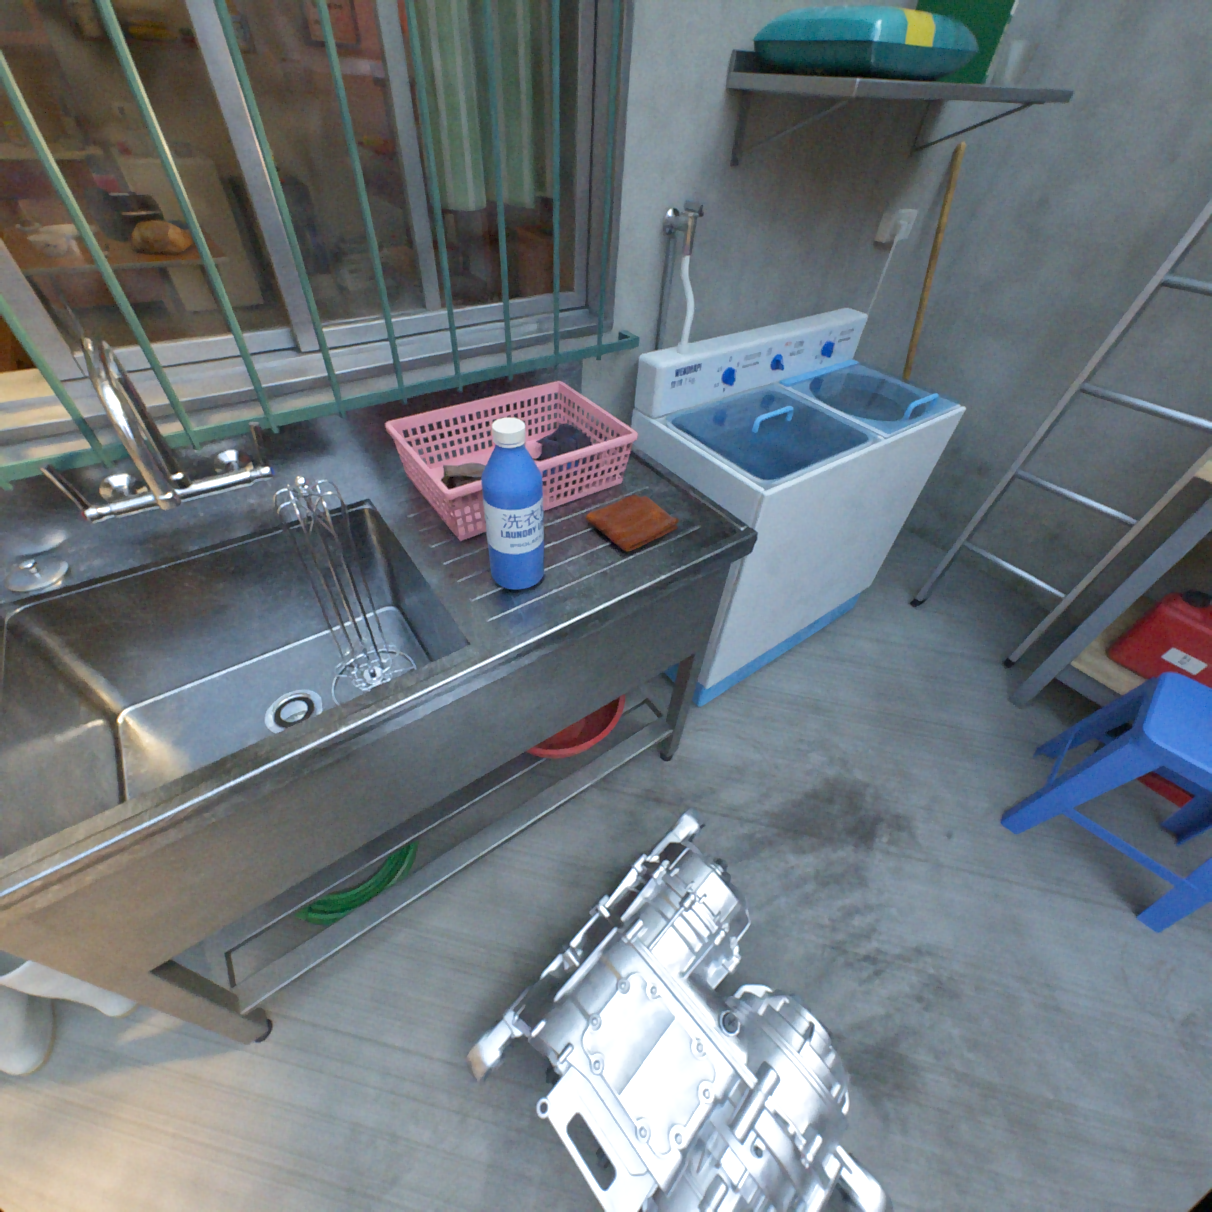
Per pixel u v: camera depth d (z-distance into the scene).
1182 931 1.299
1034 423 1.897
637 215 1.114
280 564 0.980
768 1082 0.859
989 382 1.959
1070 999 1.188
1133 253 1.576
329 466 1.024
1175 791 1.516
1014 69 1.527
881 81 0.918
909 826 1.438
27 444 0.781
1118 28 1.456
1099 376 1.723
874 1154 1.002
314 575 1.032
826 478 1.215
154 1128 0.982
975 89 1.060
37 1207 0.902
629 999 0.925
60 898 0.551
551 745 1.361
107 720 0.922
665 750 1.498
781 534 1.247
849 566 1.658
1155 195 1.508
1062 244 1.684
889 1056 1.099
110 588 0.844
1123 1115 1.061
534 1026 0.924
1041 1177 0.995
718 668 1.508
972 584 2.165
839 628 1.950
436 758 0.837
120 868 0.573
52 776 0.710
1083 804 1.512
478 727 0.855
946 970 1.210
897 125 1.391
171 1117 0.992
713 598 1.093
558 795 1.274
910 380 2.171
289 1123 0.992
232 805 0.611
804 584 1.521
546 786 1.466
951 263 1.915
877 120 1.343
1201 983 1.226
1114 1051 1.130
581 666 0.930
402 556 0.947
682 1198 0.827
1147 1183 0.992
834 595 1.736
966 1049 1.116
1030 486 1.975
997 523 2.107
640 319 1.271
